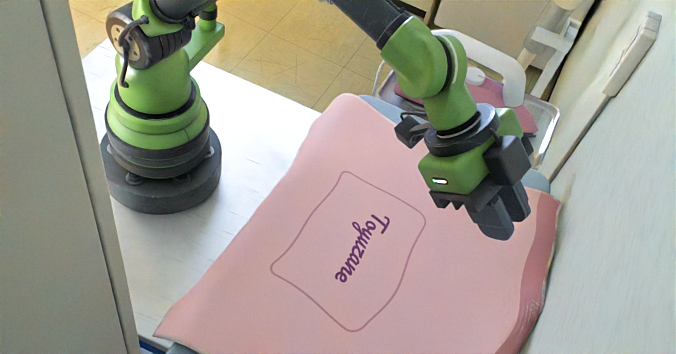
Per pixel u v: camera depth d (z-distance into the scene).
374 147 0.922
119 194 0.930
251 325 0.720
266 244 0.786
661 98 0.736
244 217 0.970
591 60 1.571
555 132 1.563
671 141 0.619
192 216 0.956
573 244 0.806
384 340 0.736
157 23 0.723
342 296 0.762
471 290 0.798
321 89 2.135
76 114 0.349
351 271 0.785
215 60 2.135
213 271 0.758
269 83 2.111
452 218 0.864
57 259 0.397
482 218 0.614
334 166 0.884
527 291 0.807
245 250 0.774
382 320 0.751
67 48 0.318
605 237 0.680
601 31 1.671
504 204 0.629
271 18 2.321
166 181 0.933
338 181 0.870
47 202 0.360
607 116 1.004
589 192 0.862
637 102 0.846
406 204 0.866
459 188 0.560
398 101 1.027
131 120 0.838
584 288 0.664
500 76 2.331
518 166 0.562
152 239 0.921
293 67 2.179
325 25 2.349
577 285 0.696
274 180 1.024
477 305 0.786
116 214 0.938
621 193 0.703
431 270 0.806
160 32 0.733
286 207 0.826
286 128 1.100
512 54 2.329
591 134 1.063
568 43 1.470
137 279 0.879
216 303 0.726
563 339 0.651
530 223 0.879
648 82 0.841
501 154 0.549
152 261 0.900
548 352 0.682
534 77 2.359
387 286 0.781
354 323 0.743
